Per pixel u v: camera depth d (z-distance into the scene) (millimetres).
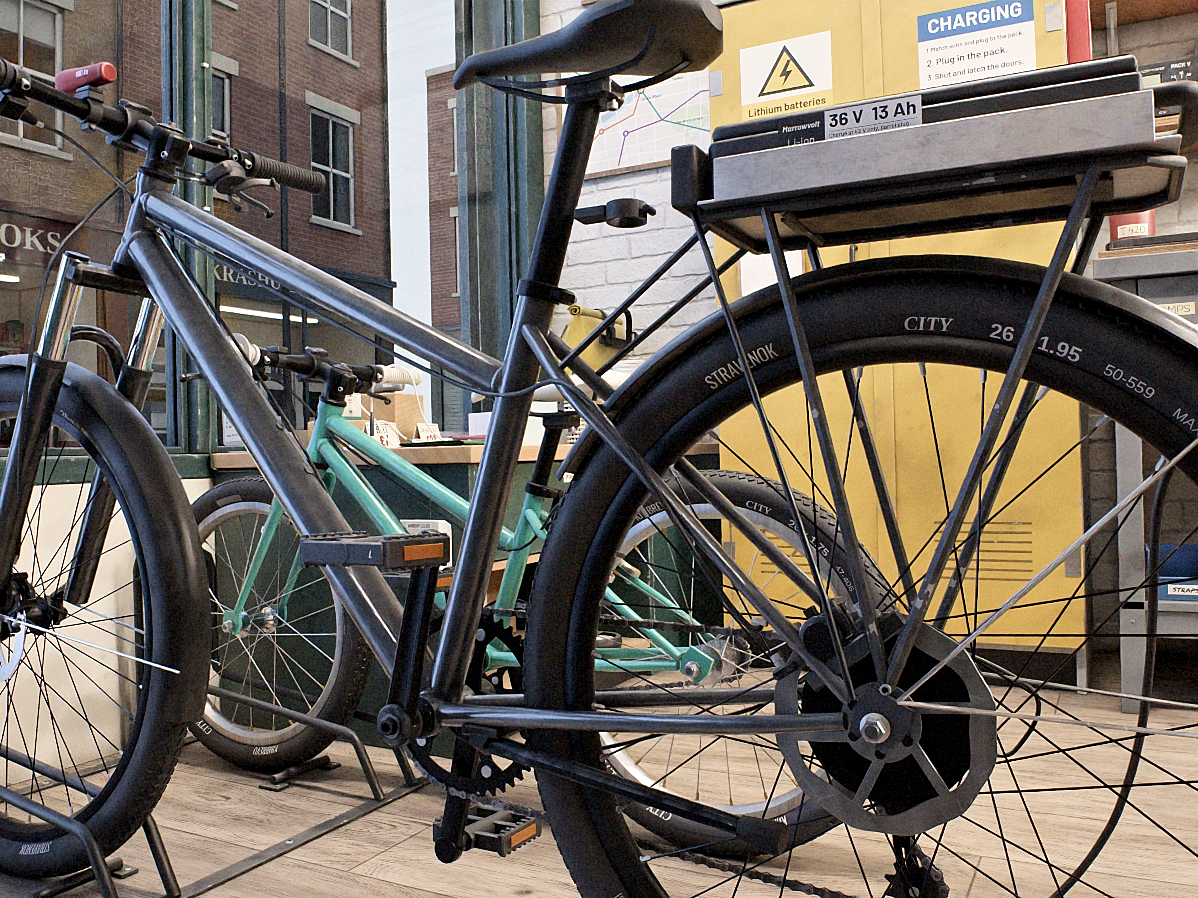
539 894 1194
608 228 3113
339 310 1022
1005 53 2092
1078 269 766
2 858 1253
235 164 1310
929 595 675
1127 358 673
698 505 1325
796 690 741
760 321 801
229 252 1100
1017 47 2080
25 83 1046
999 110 671
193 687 1126
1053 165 661
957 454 2147
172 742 1138
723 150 765
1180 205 2372
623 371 2709
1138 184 710
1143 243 1895
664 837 1324
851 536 703
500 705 951
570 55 895
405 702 894
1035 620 2075
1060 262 654
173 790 1599
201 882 1231
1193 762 1593
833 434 2276
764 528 1286
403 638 893
